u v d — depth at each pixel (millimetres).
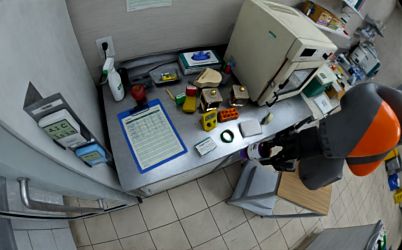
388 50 1698
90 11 509
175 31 824
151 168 656
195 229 1311
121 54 802
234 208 1455
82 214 913
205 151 692
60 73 365
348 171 1876
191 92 811
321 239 1154
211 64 932
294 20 624
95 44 667
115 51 766
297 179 797
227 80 919
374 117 187
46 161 222
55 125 229
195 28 855
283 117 912
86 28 568
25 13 154
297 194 754
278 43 601
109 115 736
